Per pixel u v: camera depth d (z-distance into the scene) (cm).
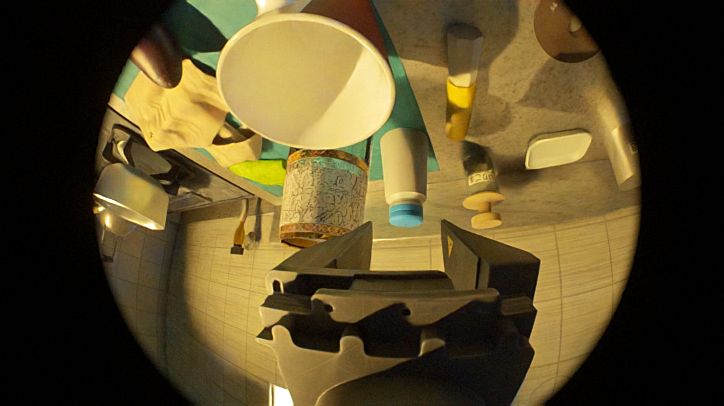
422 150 26.8
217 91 21.1
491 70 18.3
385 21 15.2
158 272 69.1
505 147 29.2
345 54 16.3
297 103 14.9
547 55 15.0
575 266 26.1
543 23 11.6
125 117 22.9
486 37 15.2
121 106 20.1
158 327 61.1
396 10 14.2
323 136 14.7
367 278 6.9
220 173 40.3
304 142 14.6
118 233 43.9
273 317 6.0
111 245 50.6
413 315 5.3
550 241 29.6
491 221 27.1
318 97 15.4
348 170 16.7
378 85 12.1
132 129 25.9
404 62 18.9
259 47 11.4
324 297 5.7
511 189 34.0
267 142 31.0
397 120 26.3
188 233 74.9
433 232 37.1
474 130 26.7
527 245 31.2
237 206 63.6
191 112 21.0
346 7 8.3
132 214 37.1
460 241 9.7
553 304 25.7
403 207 24.4
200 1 11.4
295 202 15.5
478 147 29.9
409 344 5.4
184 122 22.4
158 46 11.2
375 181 41.2
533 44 14.5
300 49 15.6
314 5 7.3
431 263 36.9
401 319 5.4
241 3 12.7
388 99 10.8
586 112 19.7
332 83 15.7
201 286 60.0
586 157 28.0
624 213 23.7
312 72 15.9
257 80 12.4
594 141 24.0
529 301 5.2
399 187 25.0
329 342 5.7
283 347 5.5
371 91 13.1
